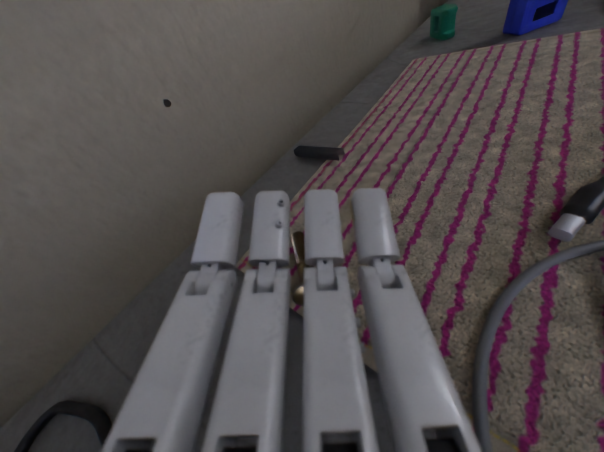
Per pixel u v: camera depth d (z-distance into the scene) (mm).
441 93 237
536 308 93
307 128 370
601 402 71
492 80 221
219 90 246
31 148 159
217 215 78
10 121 148
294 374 110
